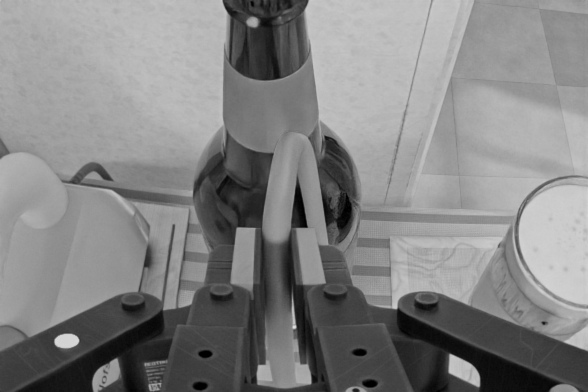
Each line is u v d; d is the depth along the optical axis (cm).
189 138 49.3
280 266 14.9
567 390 8.9
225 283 11.9
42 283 27.6
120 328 9.3
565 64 179.3
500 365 10.0
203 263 38.6
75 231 30.2
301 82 21.3
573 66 179.4
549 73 175.7
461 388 11.8
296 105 21.8
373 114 47.9
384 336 9.7
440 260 42.5
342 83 44.8
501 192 146.8
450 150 152.2
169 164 52.4
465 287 41.5
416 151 52.4
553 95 170.5
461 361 37.8
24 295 26.8
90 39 39.4
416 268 41.8
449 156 150.9
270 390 8.7
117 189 40.5
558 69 177.4
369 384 8.4
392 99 46.6
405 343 11.4
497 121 160.9
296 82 21.1
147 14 38.1
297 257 13.9
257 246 14.3
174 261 37.9
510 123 161.2
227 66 20.6
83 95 44.2
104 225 31.9
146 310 10.2
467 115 160.3
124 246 33.2
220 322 10.3
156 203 40.7
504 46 179.3
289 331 15.2
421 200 141.4
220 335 9.0
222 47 41.0
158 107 45.8
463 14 44.0
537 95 169.4
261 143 22.4
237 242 14.3
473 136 156.3
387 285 40.6
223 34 40.1
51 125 47.2
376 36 41.2
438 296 12.3
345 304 11.6
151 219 39.5
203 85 44.0
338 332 9.6
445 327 11.0
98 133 48.3
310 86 22.2
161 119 47.1
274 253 14.9
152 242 38.4
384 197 58.4
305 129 23.2
